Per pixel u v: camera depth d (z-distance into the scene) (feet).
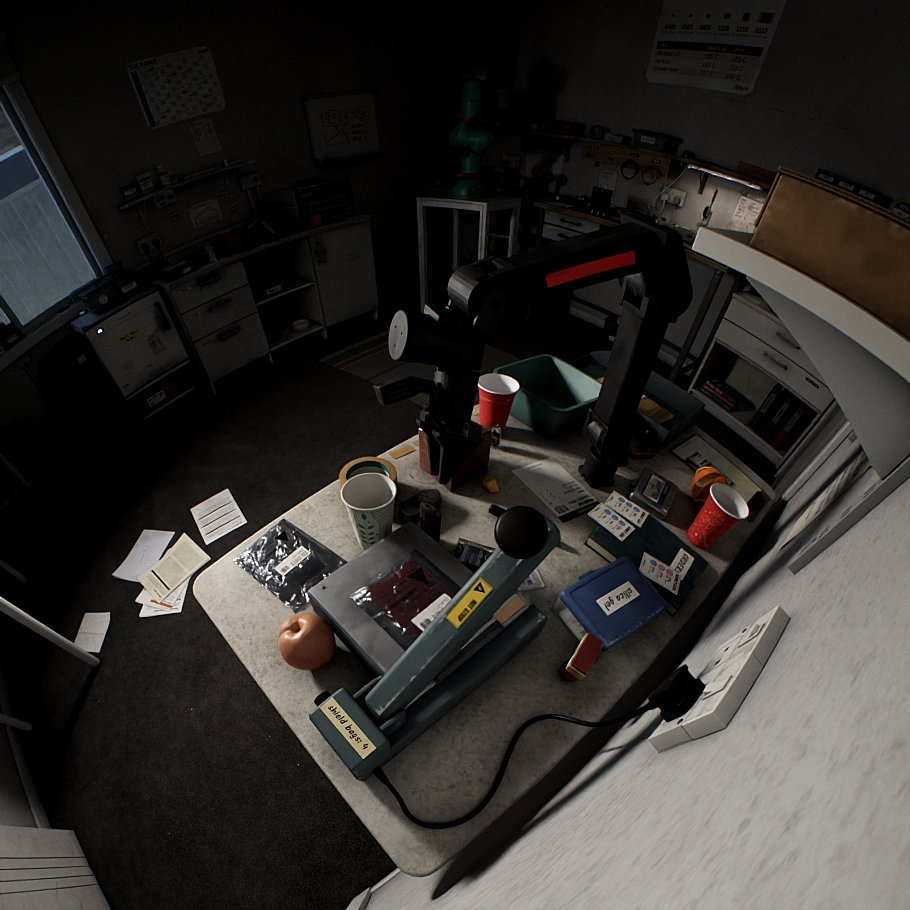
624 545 1.734
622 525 1.766
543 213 3.802
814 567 0.709
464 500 2.016
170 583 5.190
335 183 3.835
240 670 4.661
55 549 6.022
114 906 4.078
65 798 4.563
